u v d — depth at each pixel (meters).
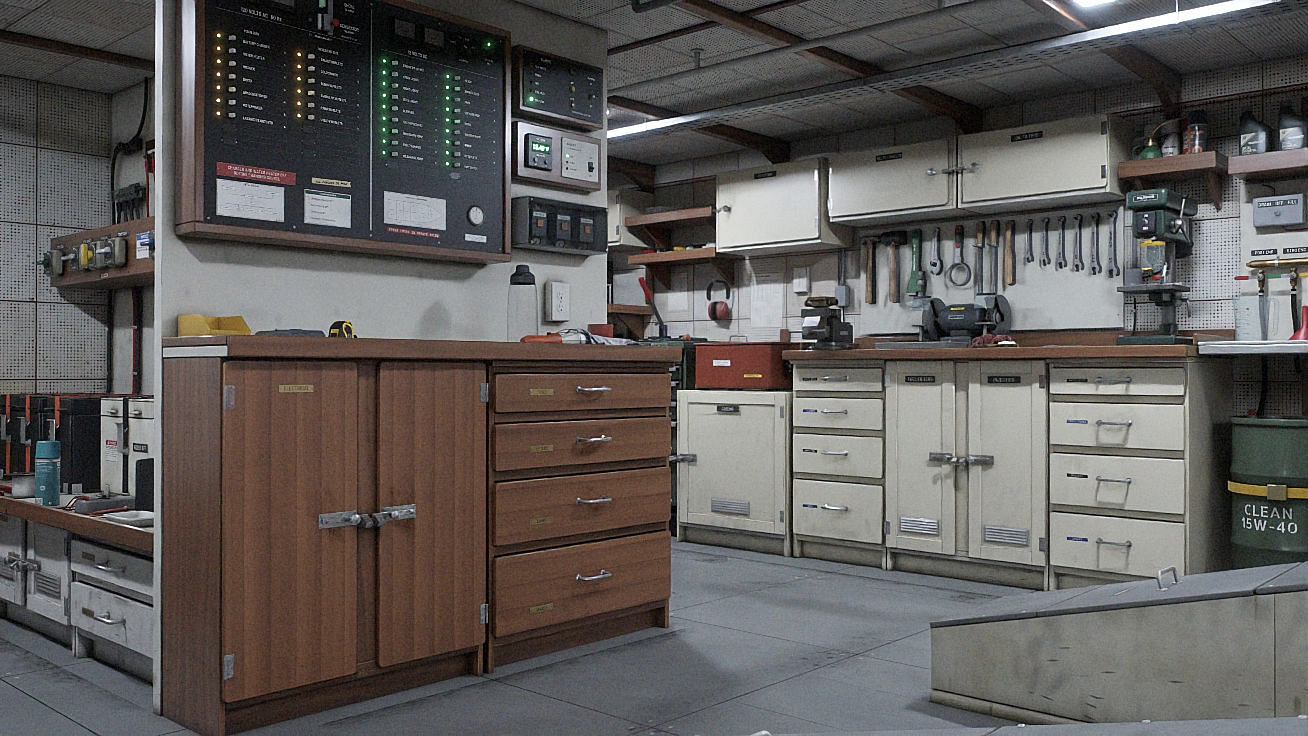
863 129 5.125
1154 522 3.715
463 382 2.828
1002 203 4.402
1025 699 2.512
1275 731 1.081
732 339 5.647
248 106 2.612
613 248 6.028
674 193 5.923
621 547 3.260
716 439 4.996
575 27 3.539
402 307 3.046
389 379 2.663
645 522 3.338
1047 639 2.478
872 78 4.003
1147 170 4.032
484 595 2.877
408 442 2.703
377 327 2.986
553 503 3.059
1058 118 4.498
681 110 4.760
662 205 5.982
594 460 3.178
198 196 2.513
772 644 3.231
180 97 2.559
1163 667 2.309
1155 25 3.334
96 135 4.453
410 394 2.707
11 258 4.221
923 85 4.340
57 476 3.237
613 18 3.520
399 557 2.682
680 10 3.449
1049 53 3.619
